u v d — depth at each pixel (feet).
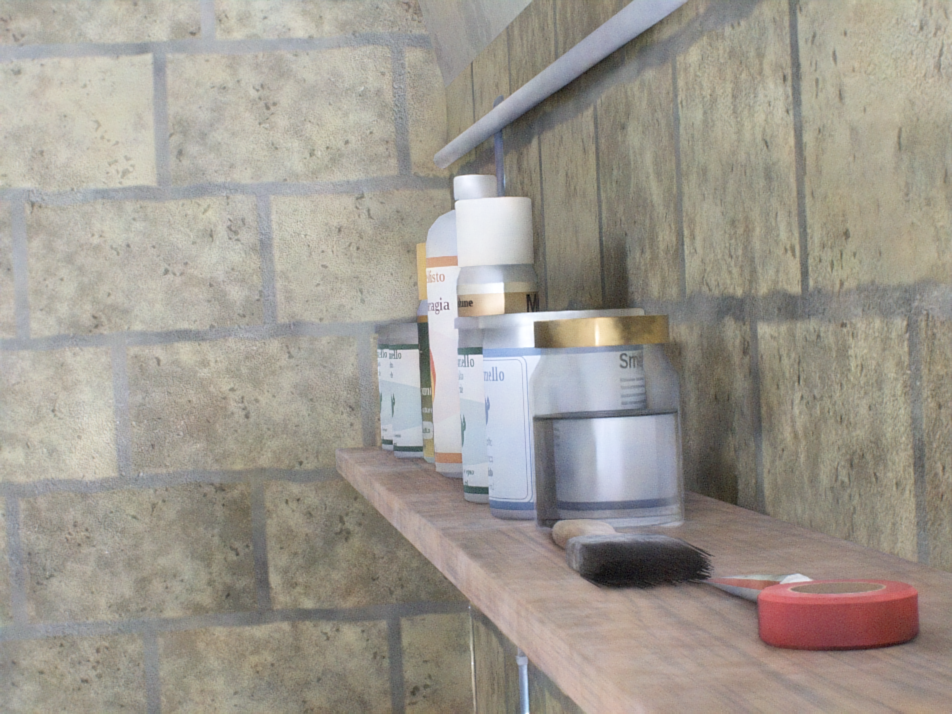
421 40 9.679
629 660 2.633
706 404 4.966
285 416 9.621
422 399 6.610
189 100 9.563
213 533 9.588
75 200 9.509
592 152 6.224
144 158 9.542
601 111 6.059
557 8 6.692
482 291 5.564
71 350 9.511
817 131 3.985
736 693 2.371
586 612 3.081
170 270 9.558
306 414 9.632
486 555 3.900
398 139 9.670
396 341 6.912
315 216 9.630
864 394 3.778
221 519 9.592
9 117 9.473
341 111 9.640
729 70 4.609
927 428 3.458
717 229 4.782
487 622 9.113
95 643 9.532
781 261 4.272
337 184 9.640
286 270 9.617
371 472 6.297
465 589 3.941
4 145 9.472
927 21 3.367
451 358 5.887
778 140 4.252
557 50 6.728
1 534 9.482
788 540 3.917
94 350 9.523
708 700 2.336
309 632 9.640
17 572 9.491
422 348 6.589
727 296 4.721
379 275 9.665
